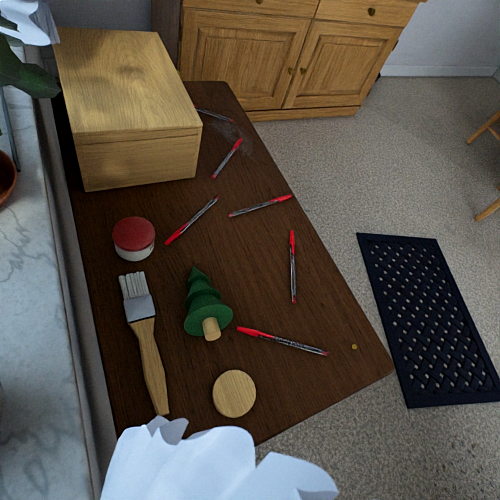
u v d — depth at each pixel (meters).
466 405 1.277
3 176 0.400
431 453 1.144
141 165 0.611
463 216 1.947
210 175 0.711
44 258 0.360
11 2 0.454
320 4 1.507
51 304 0.336
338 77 1.911
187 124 0.581
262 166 0.769
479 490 1.117
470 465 1.155
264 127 1.941
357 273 1.506
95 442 0.435
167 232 0.605
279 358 0.527
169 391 0.461
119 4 1.609
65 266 0.547
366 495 1.024
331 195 1.756
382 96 2.539
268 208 0.700
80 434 0.284
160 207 0.632
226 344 0.518
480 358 1.407
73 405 0.294
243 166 0.753
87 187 0.600
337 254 1.539
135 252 0.535
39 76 0.322
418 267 1.614
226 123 0.824
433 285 1.571
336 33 1.666
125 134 0.544
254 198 0.706
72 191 0.603
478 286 1.654
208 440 0.118
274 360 0.523
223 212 0.664
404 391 1.235
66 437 0.280
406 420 1.186
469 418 1.251
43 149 0.616
